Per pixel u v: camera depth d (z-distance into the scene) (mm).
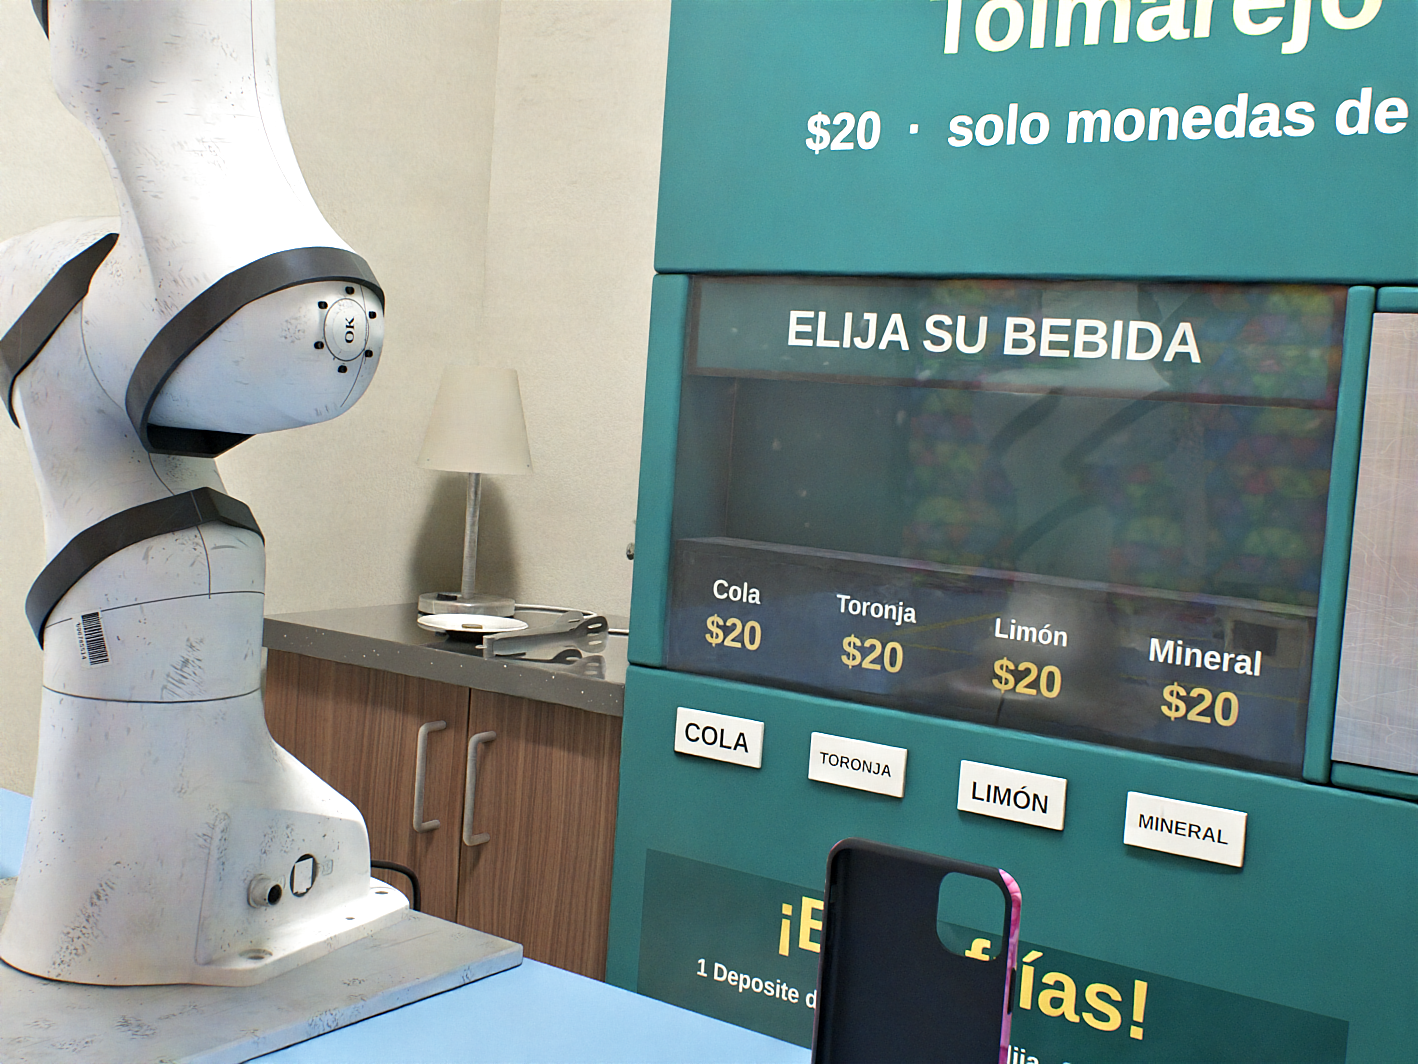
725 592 1481
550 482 2591
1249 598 1307
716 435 1551
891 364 1387
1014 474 1413
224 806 846
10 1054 733
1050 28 1295
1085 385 1296
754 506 1555
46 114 1976
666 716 1504
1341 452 1182
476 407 2342
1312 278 1191
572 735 1981
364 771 2169
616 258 2515
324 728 2208
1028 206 1307
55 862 836
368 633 2150
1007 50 1314
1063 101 1290
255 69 831
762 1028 1453
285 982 846
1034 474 1403
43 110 1972
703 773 1483
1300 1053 1203
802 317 1433
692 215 1480
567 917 1990
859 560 1414
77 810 833
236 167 807
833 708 1410
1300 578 1286
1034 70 1302
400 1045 805
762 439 1549
